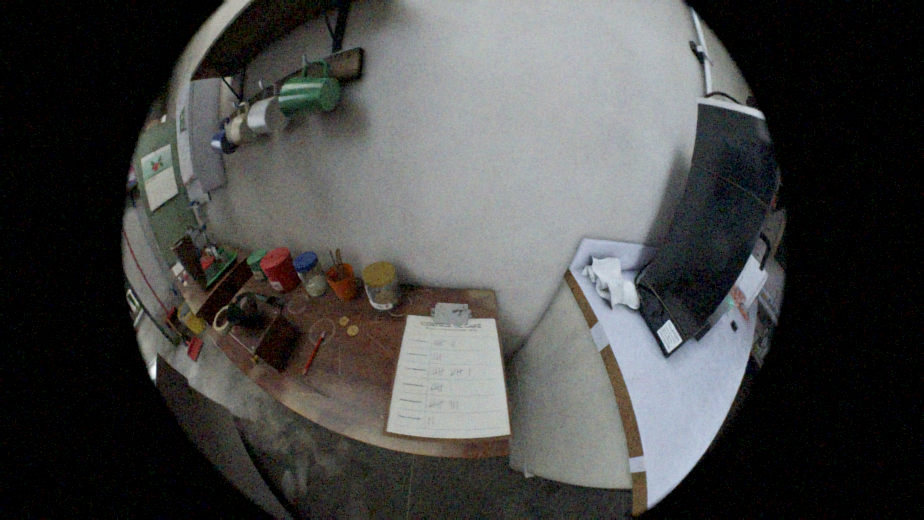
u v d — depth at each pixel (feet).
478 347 1.179
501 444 0.594
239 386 1.302
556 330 1.557
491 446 0.588
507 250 1.459
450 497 0.900
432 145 1.059
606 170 1.035
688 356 0.463
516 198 1.223
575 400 0.931
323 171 1.141
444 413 0.767
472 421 0.726
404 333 1.236
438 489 1.038
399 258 1.551
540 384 1.547
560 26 0.508
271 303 1.175
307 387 0.717
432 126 0.993
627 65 0.533
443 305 1.438
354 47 0.650
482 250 1.468
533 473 0.800
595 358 0.920
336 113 0.913
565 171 1.086
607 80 0.666
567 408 0.973
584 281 1.349
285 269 1.293
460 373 1.005
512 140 1.015
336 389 0.780
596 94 0.751
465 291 1.669
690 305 0.493
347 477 0.894
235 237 1.576
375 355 1.061
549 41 0.602
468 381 0.957
